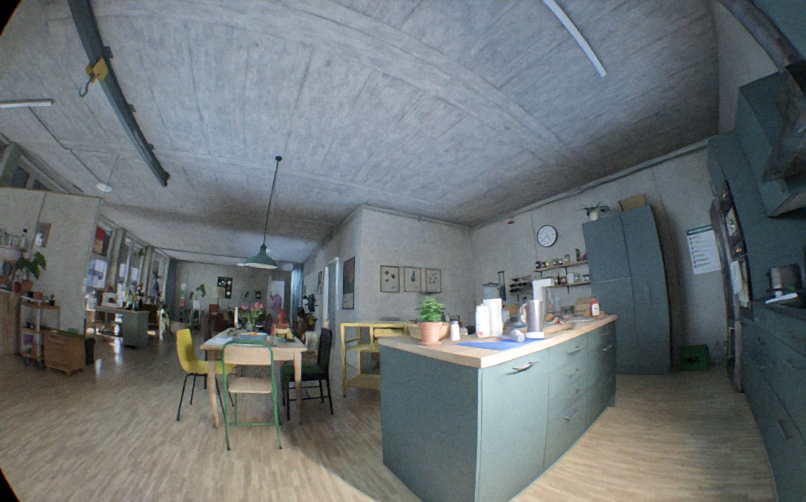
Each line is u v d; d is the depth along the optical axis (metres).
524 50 1.569
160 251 7.746
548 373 1.106
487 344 1.126
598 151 2.806
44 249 1.203
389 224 4.906
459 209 5.036
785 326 0.367
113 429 0.818
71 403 0.741
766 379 0.482
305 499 0.908
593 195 3.610
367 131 2.661
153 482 0.606
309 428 1.782
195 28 1.063
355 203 4.642
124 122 1.480
